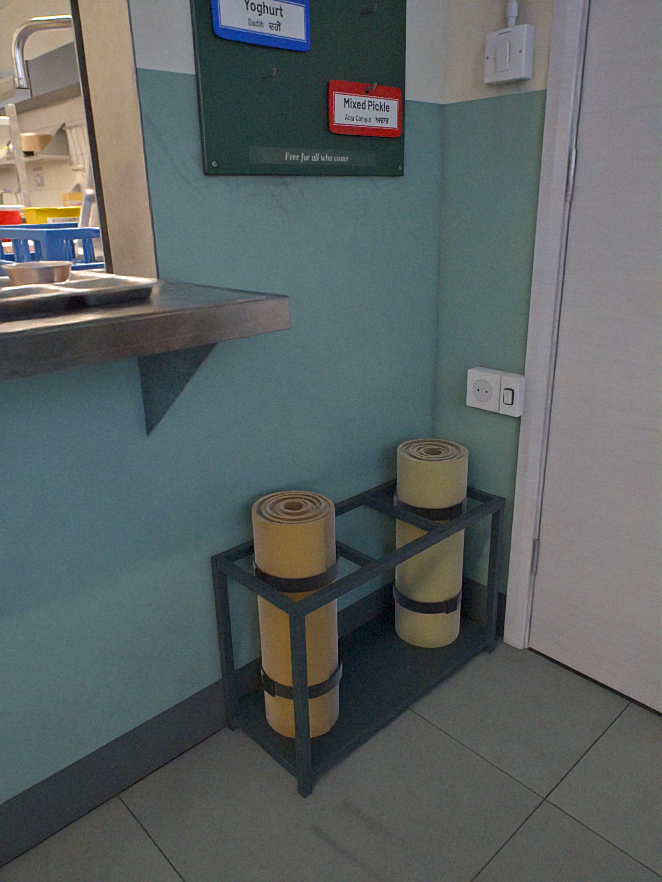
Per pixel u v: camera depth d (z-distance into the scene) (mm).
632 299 1206
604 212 1204
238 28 1006
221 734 1357
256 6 1018
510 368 1427
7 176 8051
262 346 1210
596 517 1369
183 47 980
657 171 1123
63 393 979
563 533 1436
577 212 1240
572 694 1441
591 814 1161
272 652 1220
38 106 6844
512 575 1547
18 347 662
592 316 1268
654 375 1211
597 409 1308
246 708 1354
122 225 1077
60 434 991
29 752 1081
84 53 1053
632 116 1130
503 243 1365
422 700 1435
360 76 1202
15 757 1066
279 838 1132
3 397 923
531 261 1330
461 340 1503
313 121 1155
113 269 1138
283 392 1271
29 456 967
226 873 1075
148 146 979
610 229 1203
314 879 1062
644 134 1123
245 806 1194
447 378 1559
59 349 690
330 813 1176
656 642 1340
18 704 1048
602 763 1264
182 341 787
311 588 1156
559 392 1359
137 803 1205
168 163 1006
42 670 1062
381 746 1317
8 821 1085
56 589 1046
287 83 1101
